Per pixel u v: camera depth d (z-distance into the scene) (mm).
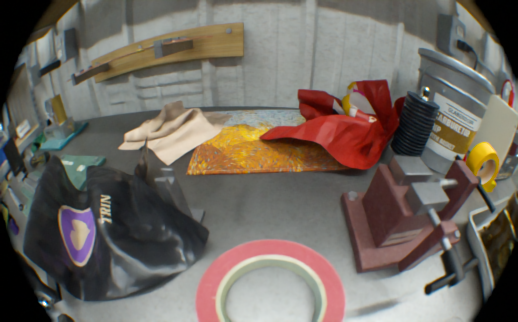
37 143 341
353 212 186
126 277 113
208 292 115
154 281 122
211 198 218
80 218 164
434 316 75
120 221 157
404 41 310
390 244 143
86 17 256
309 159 274
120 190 189
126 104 463
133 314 97
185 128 307
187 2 299
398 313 96
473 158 201
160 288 126
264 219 196
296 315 115
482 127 240
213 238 176
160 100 456
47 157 262
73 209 161
